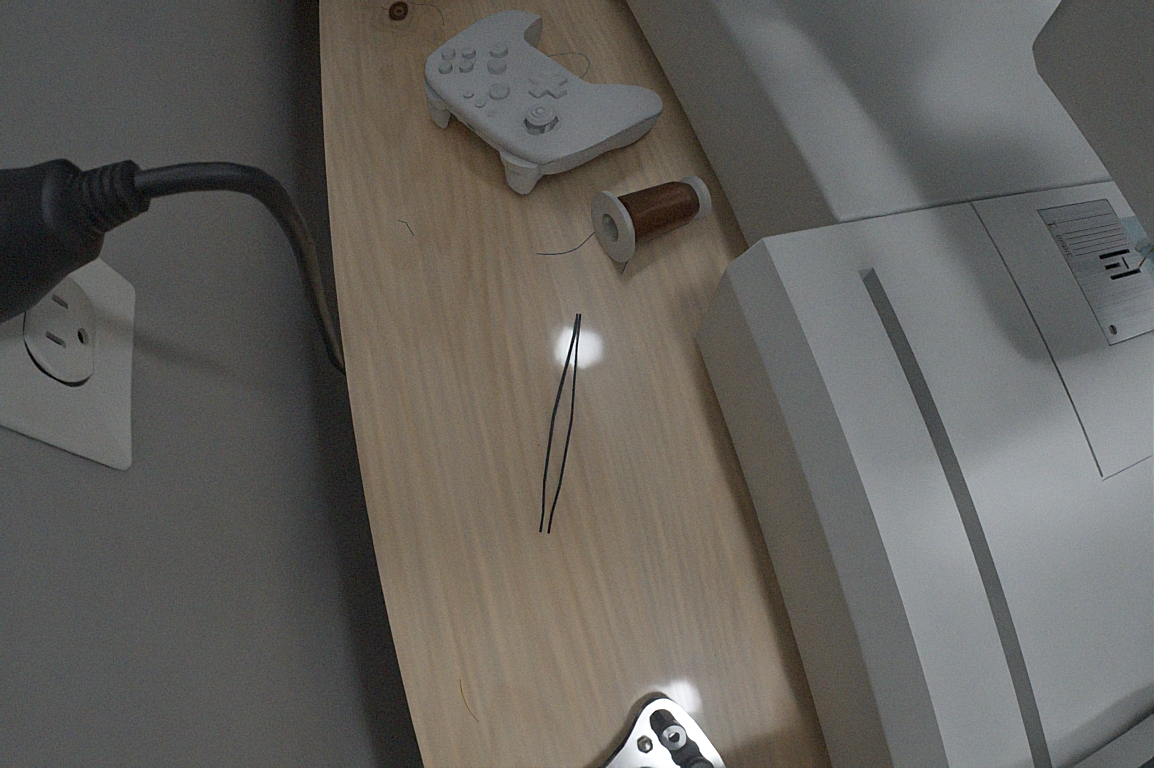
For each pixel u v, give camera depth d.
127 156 0.200
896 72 0.278
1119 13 0.131
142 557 0.167
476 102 0.347
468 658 0.284
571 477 0.315
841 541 0.215
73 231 0.106
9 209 0.098
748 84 0.284
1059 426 0.214
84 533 0.143
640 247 0.360
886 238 0.242
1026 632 0.188
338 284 0.352
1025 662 0.184
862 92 0.271
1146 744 0.153
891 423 0.215
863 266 0.237
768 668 0.282
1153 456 0.210
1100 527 0.200
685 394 0.330
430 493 0.311
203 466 0.223
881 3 0.299
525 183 0.361
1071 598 0.191
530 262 0.356
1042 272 0.239
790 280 0.234
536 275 0.353
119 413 0.166
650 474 0.315
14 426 0.121
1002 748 0.174
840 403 0.217
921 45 0.287
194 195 0.258
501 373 0.333
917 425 0.215
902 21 0.294
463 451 0.319
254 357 0.300
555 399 0.328
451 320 0.343
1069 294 0.235
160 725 0.149
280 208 0.139
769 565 0.300
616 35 0.424
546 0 0.439
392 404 0.327
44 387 0.133
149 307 0.205
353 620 0.345
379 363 0.335
